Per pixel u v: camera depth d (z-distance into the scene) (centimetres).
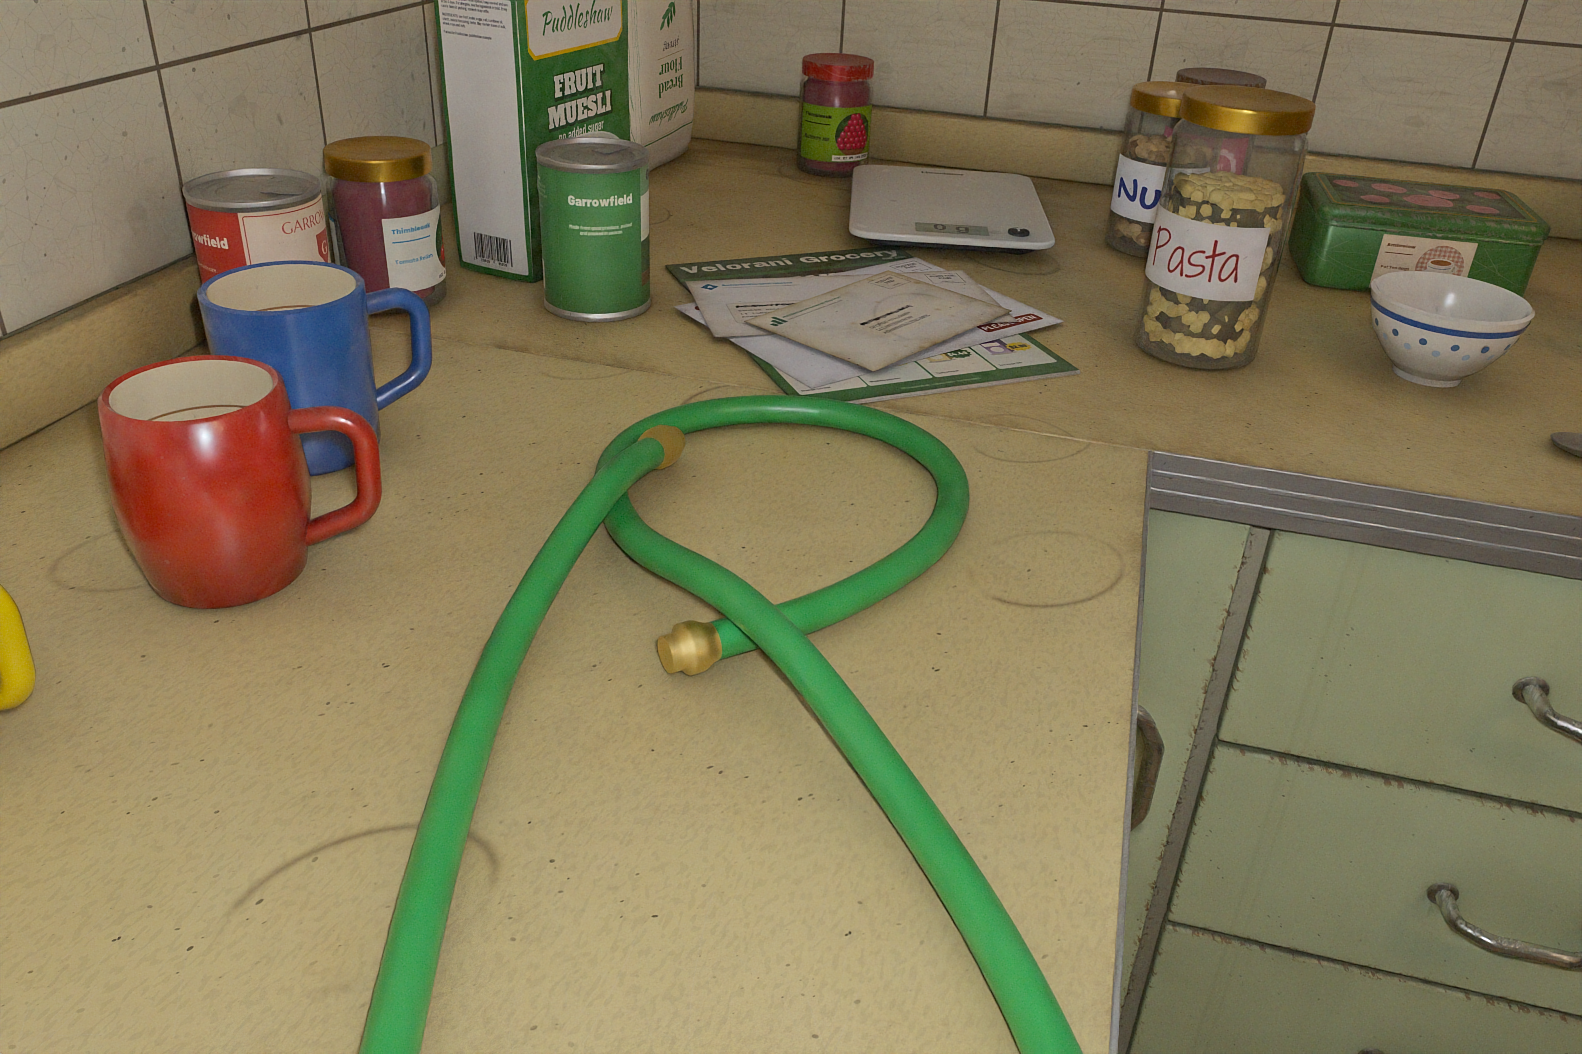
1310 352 87.9
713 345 83.8
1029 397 78.9
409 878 40.1
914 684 52.7
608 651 53.7
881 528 63.9
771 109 129.4
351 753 47.3
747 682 52.3
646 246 86.6
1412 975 87.8
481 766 45.4
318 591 56.5
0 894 40.7
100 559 57.9
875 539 62.9
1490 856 81.5
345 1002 37.8
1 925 39.6
